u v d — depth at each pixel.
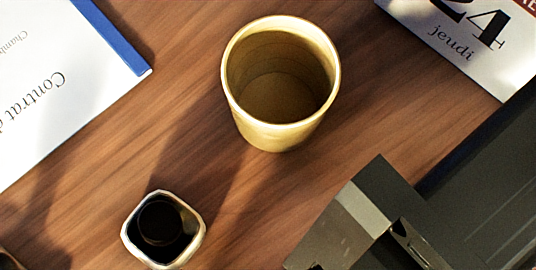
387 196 0.459
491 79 0.877
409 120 0.886
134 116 0.882
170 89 0.887
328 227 0.485
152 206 0.800
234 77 0.832
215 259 0.861
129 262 0.859
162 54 0.893
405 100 0.889
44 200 0.867
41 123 0.876
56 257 0.859
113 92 0.882
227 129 0.881
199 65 0.891
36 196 0.868
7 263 0.787
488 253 0.459
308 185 0.874
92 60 0.887
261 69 0.872
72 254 0.860
